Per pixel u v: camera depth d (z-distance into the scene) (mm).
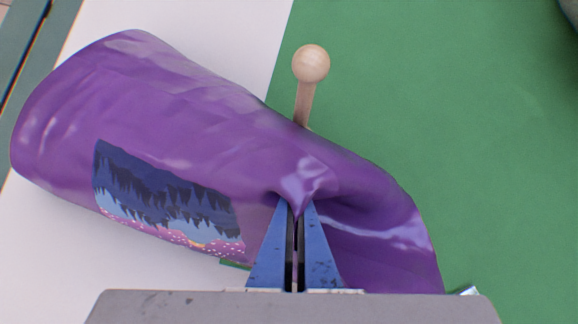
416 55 253
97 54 206
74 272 212
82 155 178
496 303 218
